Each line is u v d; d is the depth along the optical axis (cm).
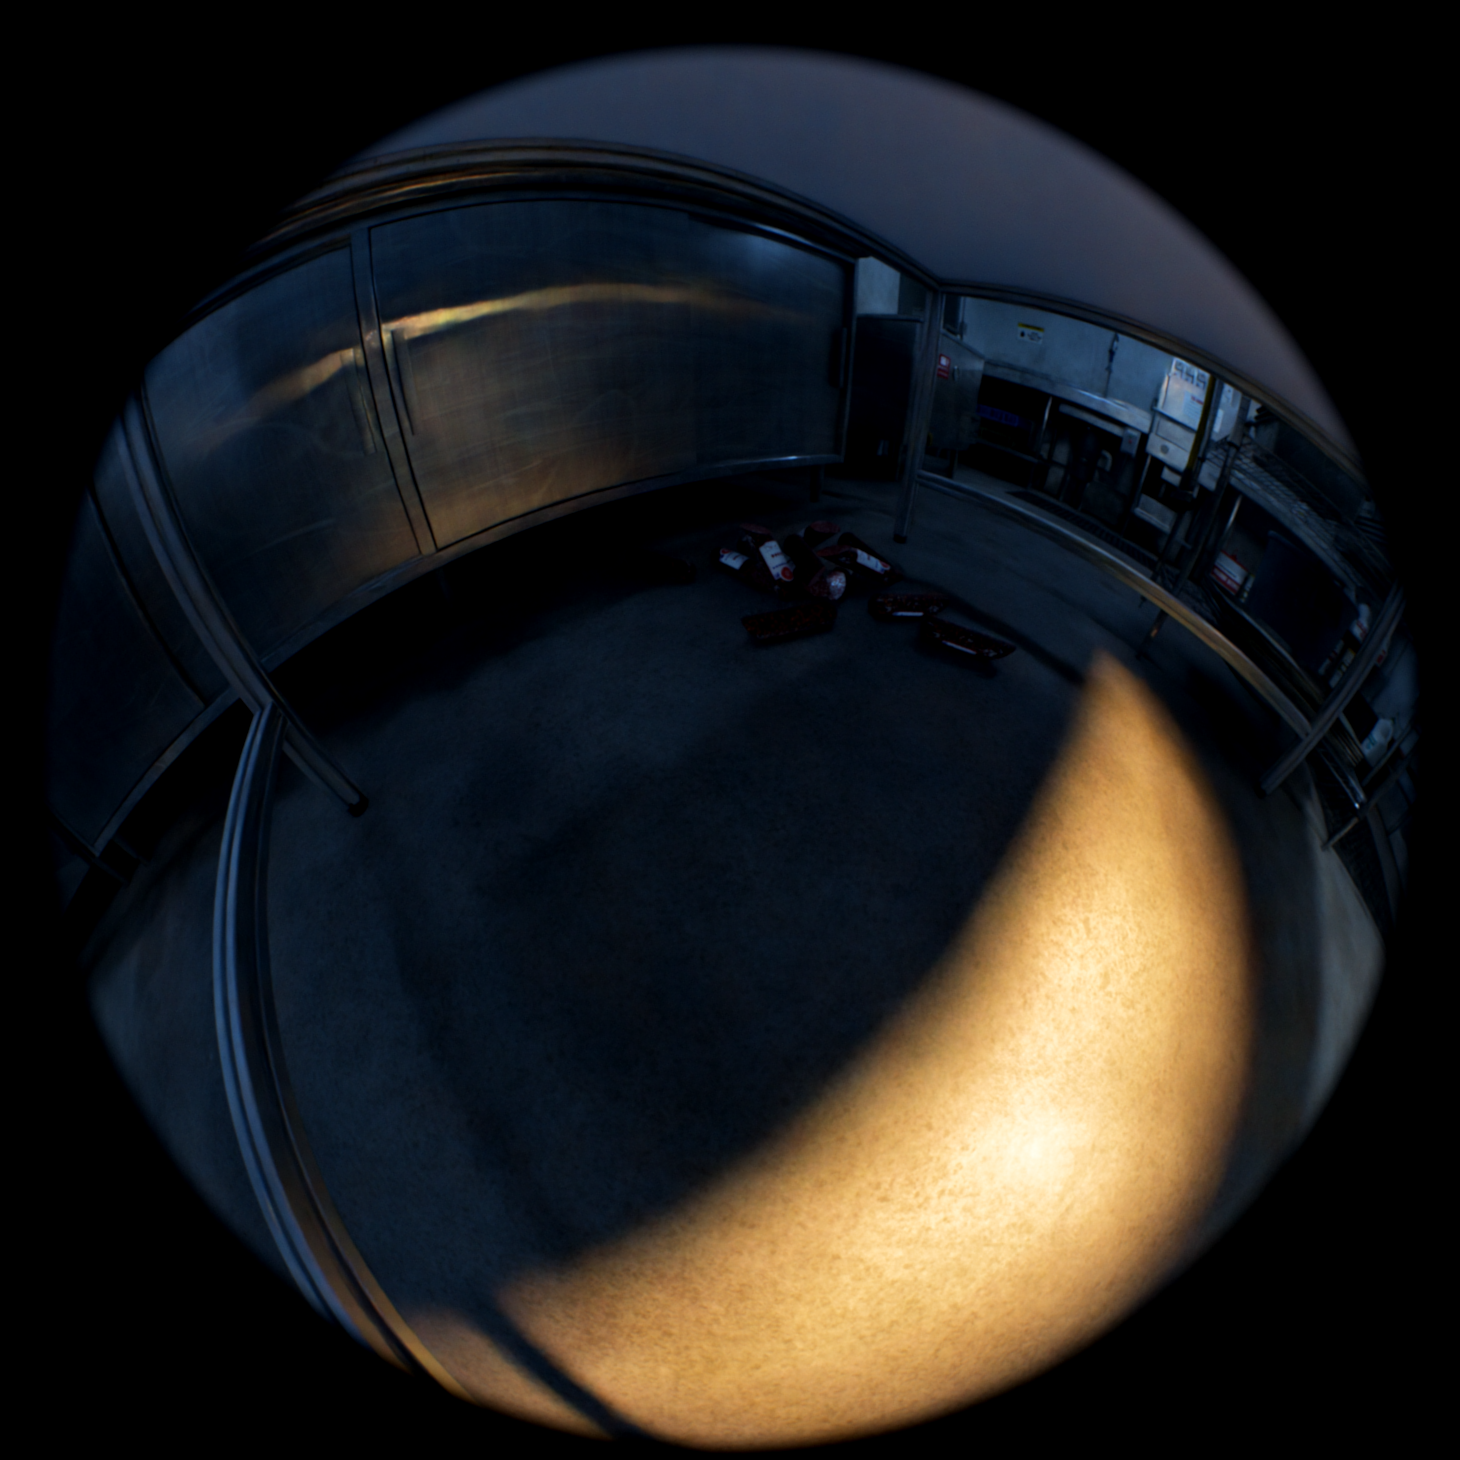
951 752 49.1
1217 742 49.7
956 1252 12.6
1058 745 49.7
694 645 64.1
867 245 32.1
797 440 98.0
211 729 56.4
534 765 48.2
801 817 43.4
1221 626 47.6
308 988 25.4
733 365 71.2
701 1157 21.7
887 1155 20.8
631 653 63.1
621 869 39.4
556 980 31.6
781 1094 25.4
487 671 61.7
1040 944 31.6
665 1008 30.5
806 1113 24.2
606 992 31.2
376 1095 20.3
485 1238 13.4
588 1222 16.7
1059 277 21.9
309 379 22.7
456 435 47.4
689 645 64.1
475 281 28.8
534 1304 9.2
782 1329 9.4
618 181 22.7
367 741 51.4
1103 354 127.9
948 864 38.8
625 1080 26.0
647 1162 21.2
